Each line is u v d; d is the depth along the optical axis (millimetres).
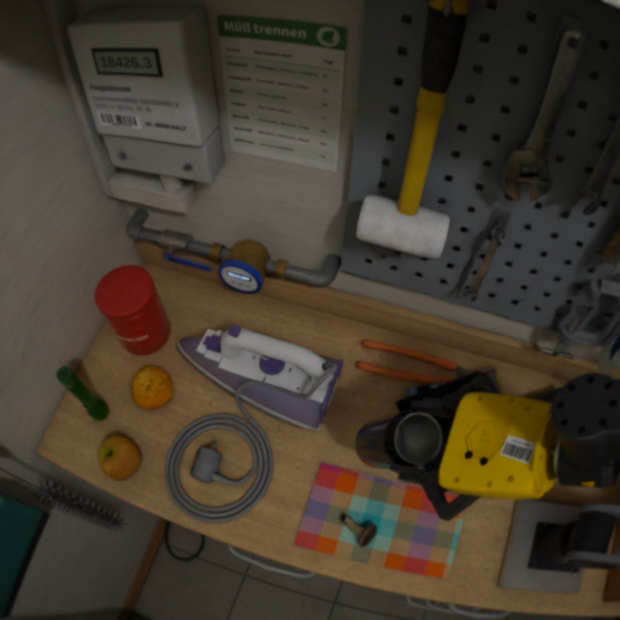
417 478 450
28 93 489
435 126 422
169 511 655
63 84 546
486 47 379
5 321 577
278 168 633
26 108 496
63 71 531
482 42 376
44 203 598
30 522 621
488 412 416
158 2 456
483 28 364
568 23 319
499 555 608
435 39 345
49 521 764
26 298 613
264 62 496
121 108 540
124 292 717
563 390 318
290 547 629
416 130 433
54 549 789
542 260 575
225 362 717
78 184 661
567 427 294
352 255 702
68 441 710
